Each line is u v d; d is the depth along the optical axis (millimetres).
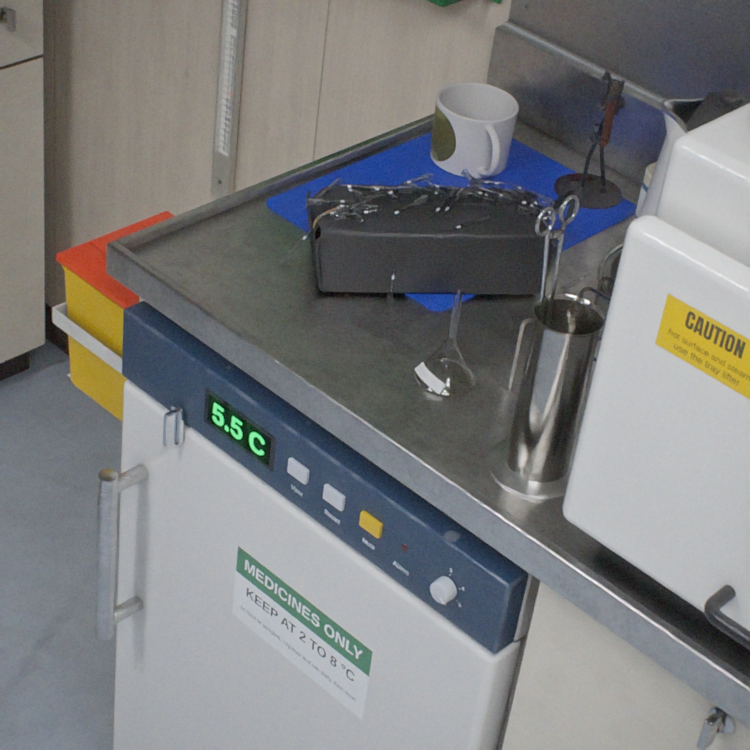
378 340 1683
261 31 2407
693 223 1250
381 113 2297
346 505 1633
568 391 1463
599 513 1372
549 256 1757
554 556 1441
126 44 2640
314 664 1775
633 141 1983
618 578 1443
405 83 2244
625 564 1458
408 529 1579
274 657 1826
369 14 2243
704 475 1277
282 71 2407
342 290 1735
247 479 1737
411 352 1673
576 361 1444
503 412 1612
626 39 1961
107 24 2655
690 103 1715
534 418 1485
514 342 1707
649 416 1294
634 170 1998
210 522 1815
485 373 1659
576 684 1527
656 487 1316
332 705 1781
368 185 1764
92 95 2755
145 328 1764
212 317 1663
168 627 1964
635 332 1272
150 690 2052
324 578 1704
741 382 1218
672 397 1270
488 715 1618
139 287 1733
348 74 2314
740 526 1271
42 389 3015
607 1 1960
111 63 2686
